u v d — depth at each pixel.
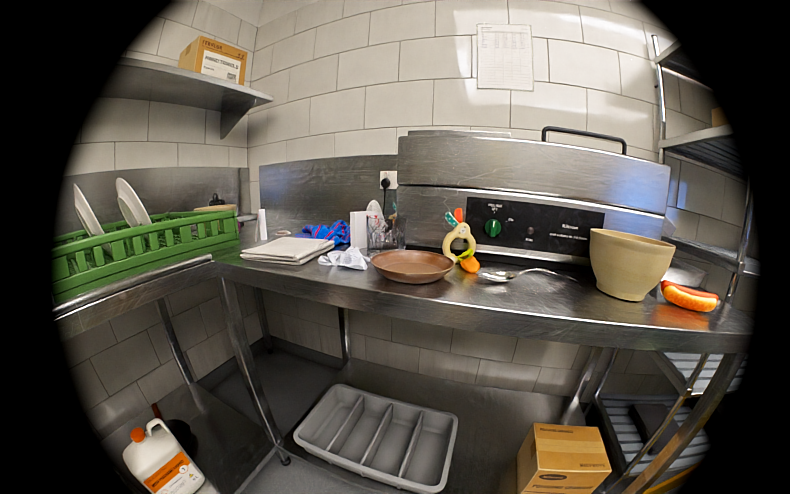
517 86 0.754
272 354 1.494
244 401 1.076
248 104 0.906
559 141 0.773
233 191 1.155
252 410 1.032
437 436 0.832
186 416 0.737
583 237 0.448
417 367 1.242
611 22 0.531
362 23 0.832
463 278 0.427
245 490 0.636
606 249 0.335
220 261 0.472
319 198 1.118
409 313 0.356
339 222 0.764
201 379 1.041
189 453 0.588
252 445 0.705
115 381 0.590
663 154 0.600
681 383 0.432
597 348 0.854
